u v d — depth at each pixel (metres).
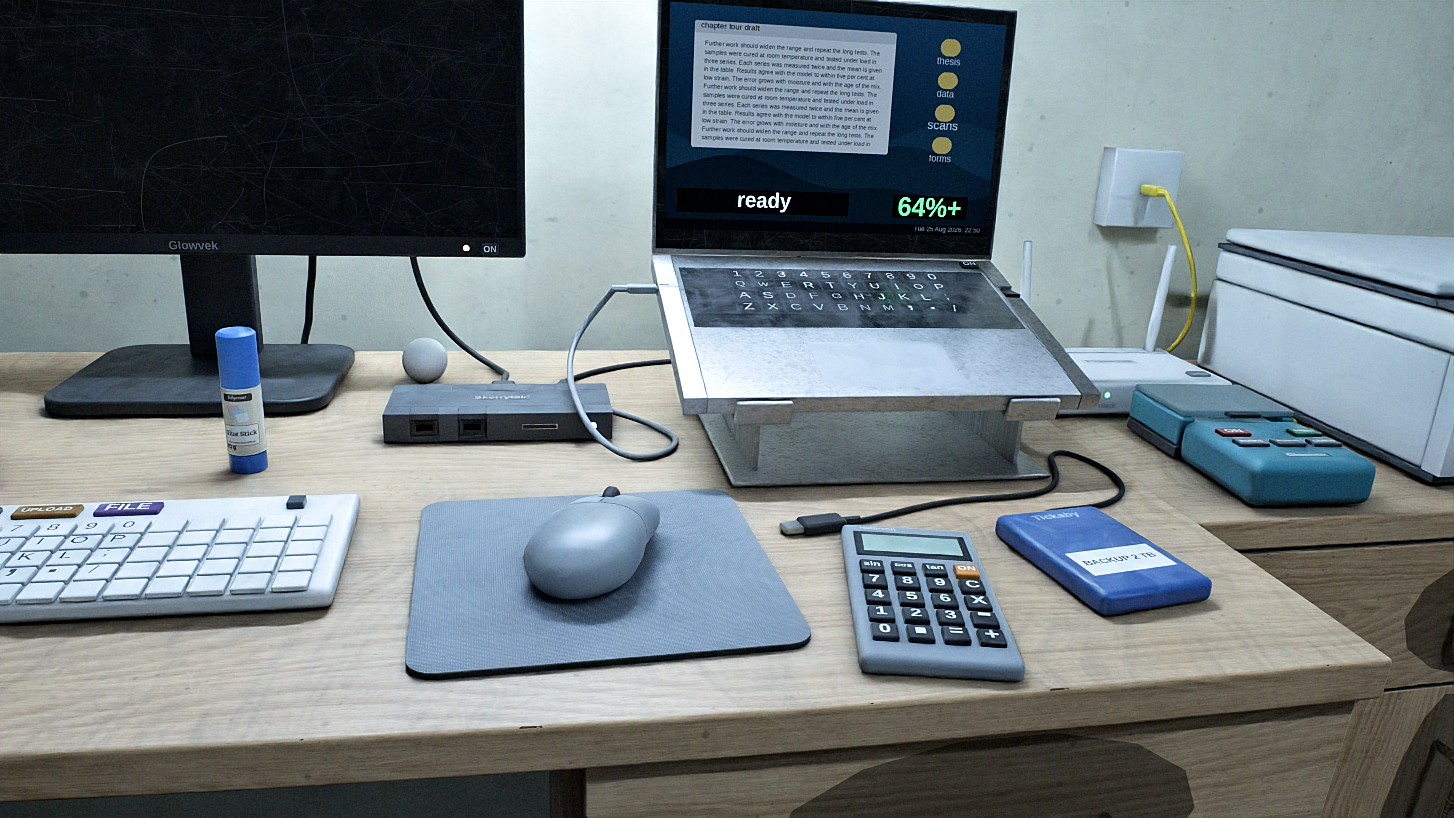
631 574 0.533
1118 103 1.107
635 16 0.987
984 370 0.745
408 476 0.689
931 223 0.888
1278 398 0.997
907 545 0.597
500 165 0.835
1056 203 1.131
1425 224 1.231
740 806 0.478
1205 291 1.202
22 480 0.647
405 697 0.447
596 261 1.056
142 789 0.407
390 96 0.803
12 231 0.780
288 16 0.770
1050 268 1.155
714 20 0.806
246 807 1.183
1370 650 0.525
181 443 0.726
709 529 0.623
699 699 0.458
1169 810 0.533
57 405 0.757
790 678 0.478
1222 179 1.160
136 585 0.493
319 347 0.938
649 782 0.464
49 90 0.754
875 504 0.684
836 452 0.760
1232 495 0.785
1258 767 0.536
